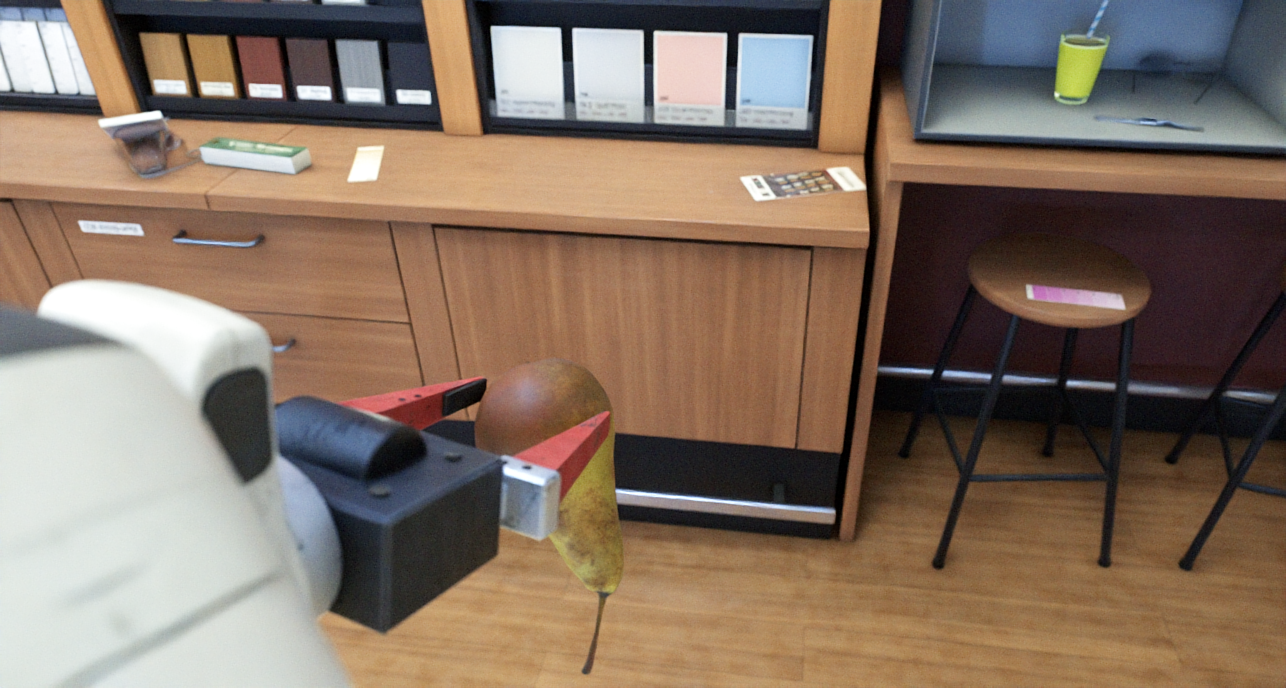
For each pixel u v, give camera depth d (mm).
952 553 1918
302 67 1848
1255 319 2050
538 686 1654
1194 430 2066
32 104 1974
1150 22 1676
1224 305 2041
